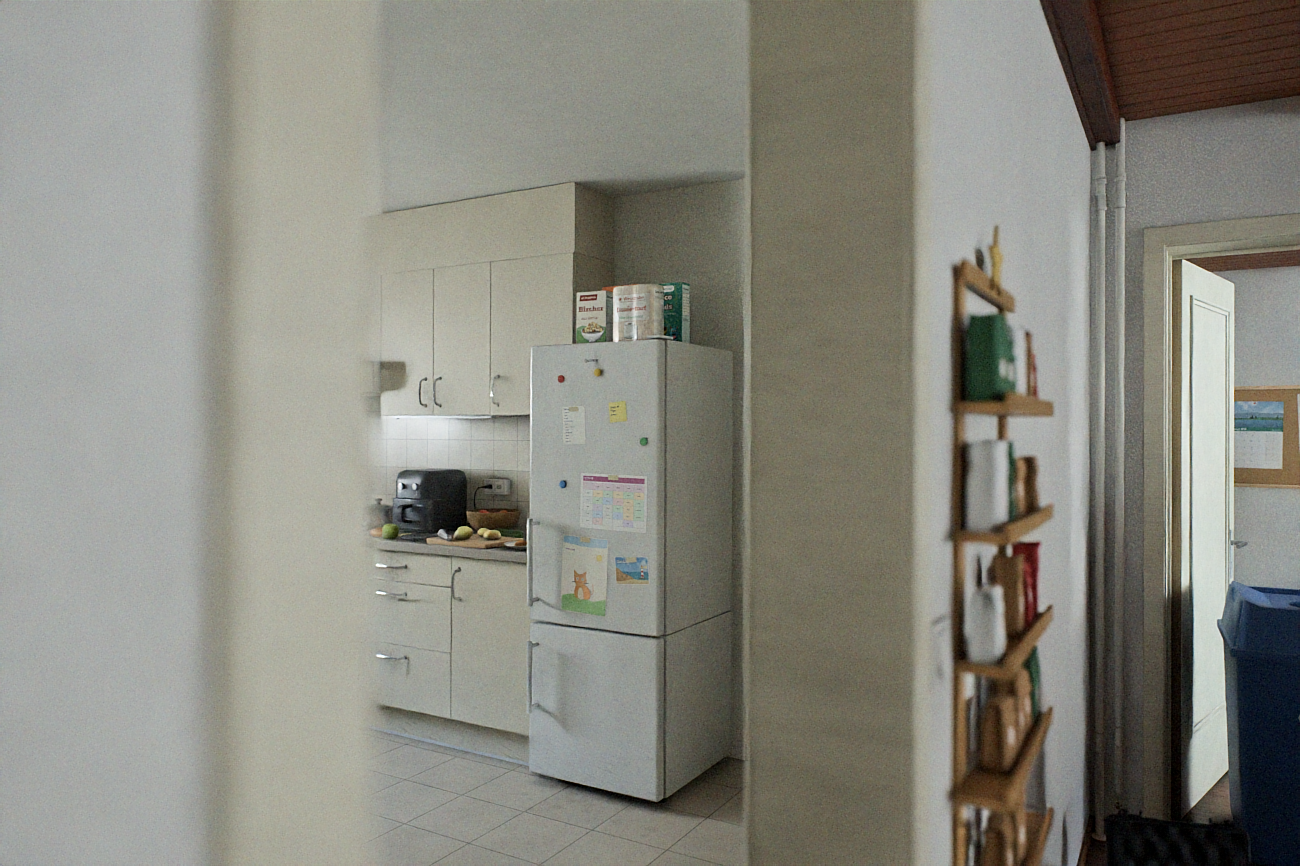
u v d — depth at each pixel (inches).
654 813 131.76
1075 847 110.97
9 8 10.50
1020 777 52.68
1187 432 131.76
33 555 10.72
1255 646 115.55
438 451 188.00
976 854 58.78
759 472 47.65
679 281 159.96
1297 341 181.12
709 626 145.56
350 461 14.03
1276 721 114.79
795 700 46.59
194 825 12.47
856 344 45.06
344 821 13.94
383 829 126.18
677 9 92.36
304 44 13.29
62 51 10.99
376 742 161.33
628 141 134.50
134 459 11.75
